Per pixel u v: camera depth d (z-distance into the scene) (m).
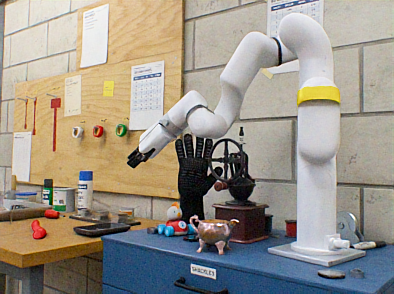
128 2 1.912
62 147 2.194
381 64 1.211
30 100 2.427
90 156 2.036
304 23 0.993
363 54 1.247
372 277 0.824
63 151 2.186
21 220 1.654
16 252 1.112
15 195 2.198
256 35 1.078
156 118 1.752
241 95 1.133
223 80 1.115
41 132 2.333
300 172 1.017
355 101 1.252
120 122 1.906
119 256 1.149
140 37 1.848
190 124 1.143
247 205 1.172
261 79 1.465
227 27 1.571
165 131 1.197
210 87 1.608
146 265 1.081
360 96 1.248
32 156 2.382
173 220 1.256
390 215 1.175
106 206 1.973
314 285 0.790
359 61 1.254
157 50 1.775
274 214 1.407
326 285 0.775
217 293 0.898
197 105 1.142
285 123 1.398
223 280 0.925
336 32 1.301
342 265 0.914
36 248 1.161
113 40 1.967
